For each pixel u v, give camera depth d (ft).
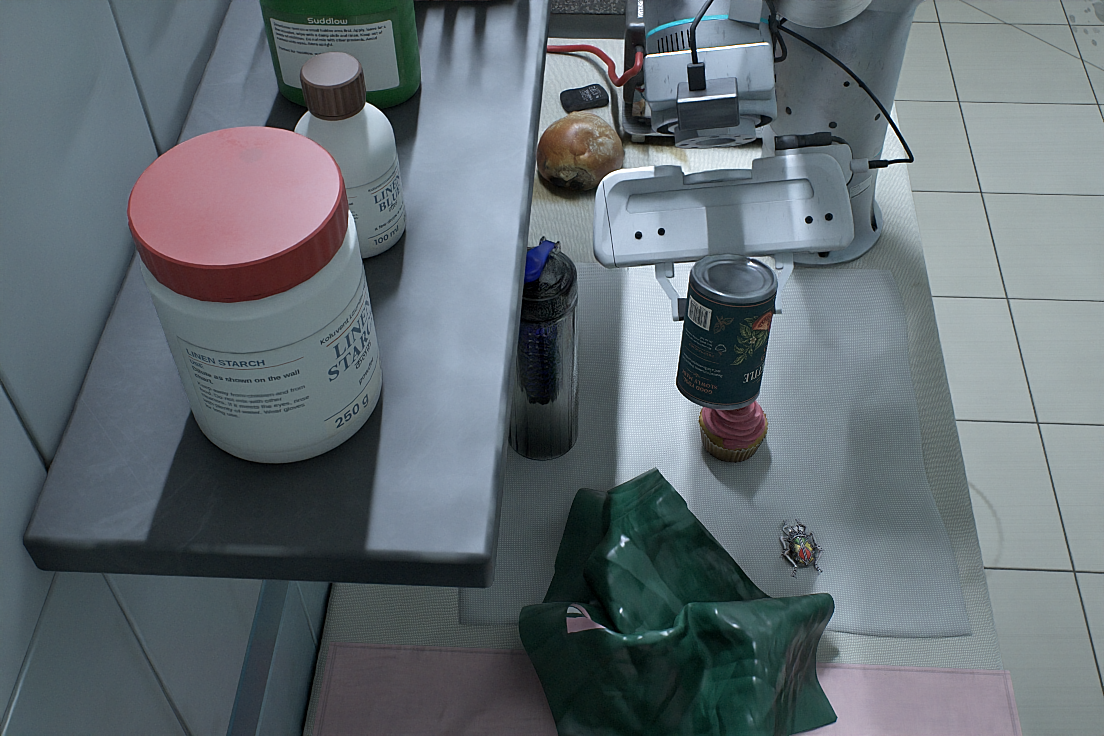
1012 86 9.439
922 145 9.015
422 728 3.413
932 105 9.308
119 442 1.865
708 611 3.353
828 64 3.965
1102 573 6.719
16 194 1.739
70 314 1.922
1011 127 9.128
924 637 3.568
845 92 4.028
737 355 3.143
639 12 4.746
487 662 3.538
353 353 1.750
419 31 2.528
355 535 1.752
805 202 3.201
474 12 2.568
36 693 1.847
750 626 3.303
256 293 1.571
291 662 3.339
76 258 1.938
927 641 3.559
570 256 4.590
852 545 3.766
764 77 3.061
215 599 2.675
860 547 3.761
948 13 10.063
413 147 2.294
